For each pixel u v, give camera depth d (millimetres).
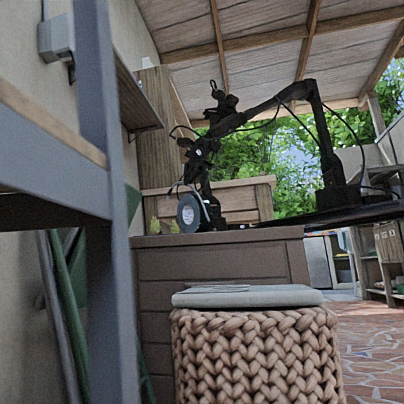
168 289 1231
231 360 714
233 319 729
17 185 158
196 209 1302
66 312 921
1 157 151
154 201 2282
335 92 4820
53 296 923
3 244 956
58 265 938
